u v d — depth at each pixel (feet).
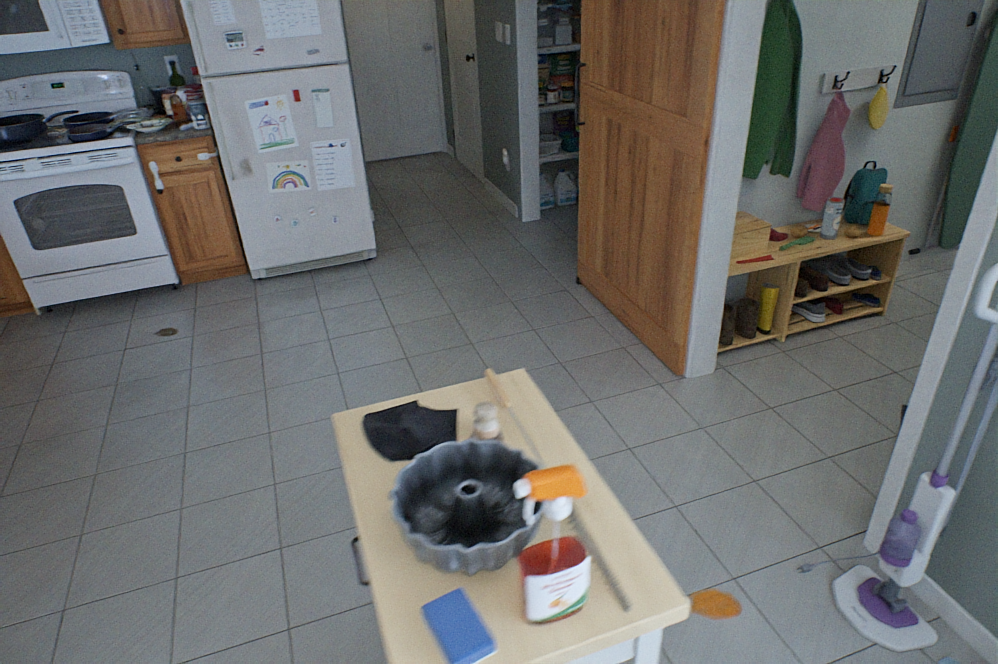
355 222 13.405
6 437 9.608
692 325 9.641
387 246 14.817
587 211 11.868
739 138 8.378
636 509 7.911
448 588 3.539
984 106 10.930
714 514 7.791
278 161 12.376
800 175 10.607
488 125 16.591
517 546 3.519
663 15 8.598
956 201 11.777
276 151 12.283
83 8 11.265
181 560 7.558
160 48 13.088
